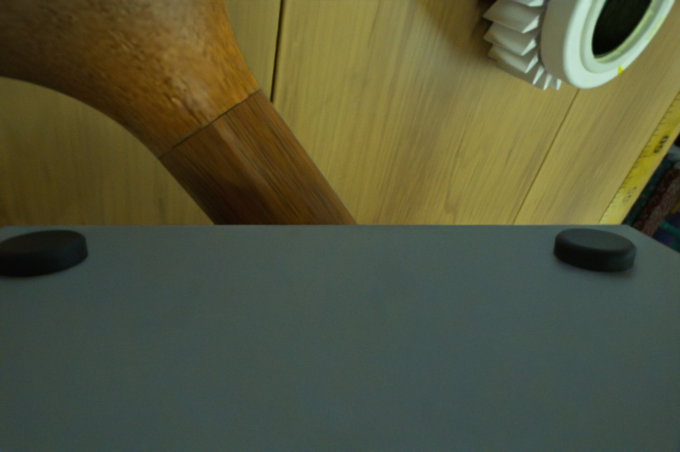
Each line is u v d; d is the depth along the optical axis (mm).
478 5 224
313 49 191
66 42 66
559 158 343
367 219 268
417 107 239
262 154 80
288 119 202
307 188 85
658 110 382
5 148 154
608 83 321
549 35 200
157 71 72
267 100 85
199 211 205
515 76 243
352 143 229
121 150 173
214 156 78
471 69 245
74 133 162
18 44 66
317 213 85
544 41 204
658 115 387
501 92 268
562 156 344
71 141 163
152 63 71
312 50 191
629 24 220
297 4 177
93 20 65
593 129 345
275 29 178
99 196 178
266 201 81
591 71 213
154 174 185
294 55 188
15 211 166
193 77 74
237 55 81
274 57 185
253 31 174
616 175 410
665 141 421
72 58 68
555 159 341
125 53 69
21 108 150
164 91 73
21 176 161
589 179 387
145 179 184
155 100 74
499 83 263
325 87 203
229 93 78
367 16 196
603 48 222
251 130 79
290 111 201
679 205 3045
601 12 230
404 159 256
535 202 362
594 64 210
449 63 234
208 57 75
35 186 165
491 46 243
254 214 82
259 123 81
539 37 209
